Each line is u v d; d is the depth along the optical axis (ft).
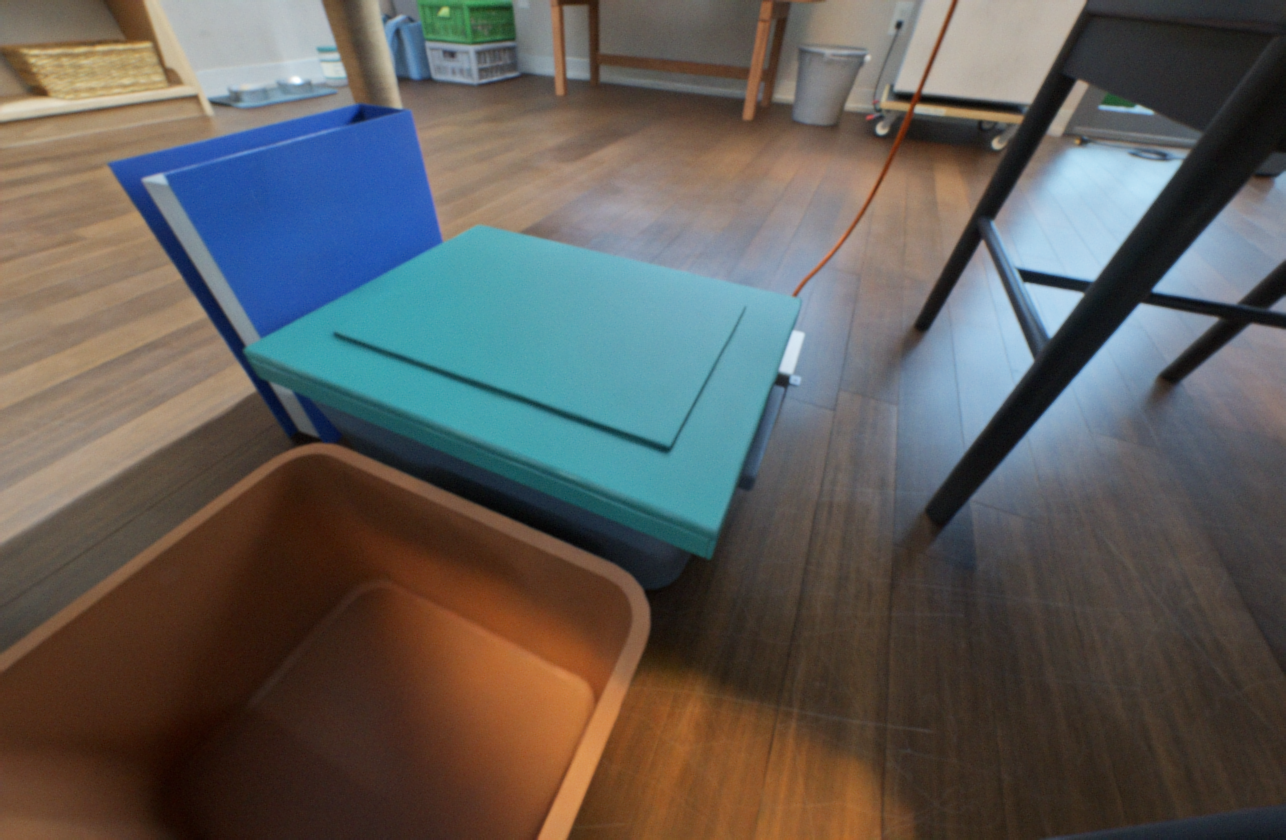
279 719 1.211
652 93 8.218
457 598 1.360
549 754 1.177
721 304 1.672
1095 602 1.539
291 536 1.244
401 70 8.366
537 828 1.074
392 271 1.792
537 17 8.819
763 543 1.657
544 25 8.853
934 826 1.110
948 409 2.231
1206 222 1.002
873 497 1.826
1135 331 2.828
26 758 0.866
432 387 1.302
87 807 0.932
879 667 1.367
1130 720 1.289
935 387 2.352
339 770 1.138
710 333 1.531
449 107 6.766
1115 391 2.382
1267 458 2.065
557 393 1.283
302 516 1.260
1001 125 7.070
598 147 5.461
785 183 4.715
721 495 1.063
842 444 2.033
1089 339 1.209
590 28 8.006
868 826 1.105
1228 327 2.209
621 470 1.107
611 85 8.679
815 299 2.974
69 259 3.002
